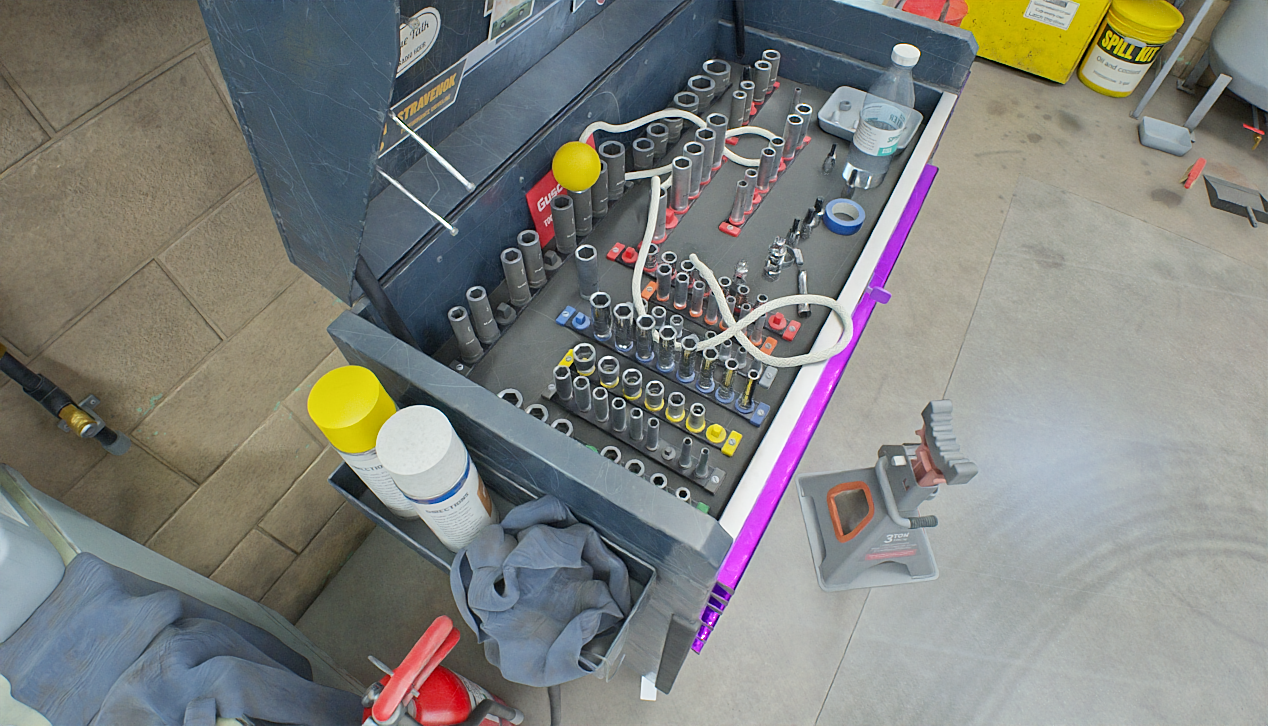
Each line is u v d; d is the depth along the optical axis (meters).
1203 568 1.519
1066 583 1.520
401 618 1.519
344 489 0.675
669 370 0.754
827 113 1.031
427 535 0.681
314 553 1.456
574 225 0.838
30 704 0.566
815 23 1.020
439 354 0.785
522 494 0.648
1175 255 2.143
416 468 0.489
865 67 1.017
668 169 0.960
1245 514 1.594
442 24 0.592
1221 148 2.496
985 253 2.157
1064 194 2.326
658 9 0.946
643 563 0.590
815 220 0.884
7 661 0.593
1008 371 1.882
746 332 0.783
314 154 0.429
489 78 0.748
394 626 1.508
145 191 0.784
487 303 0.737
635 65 0.909
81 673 0.589
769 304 0.730
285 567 1.381
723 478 0.680
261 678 0.627
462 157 0.743
